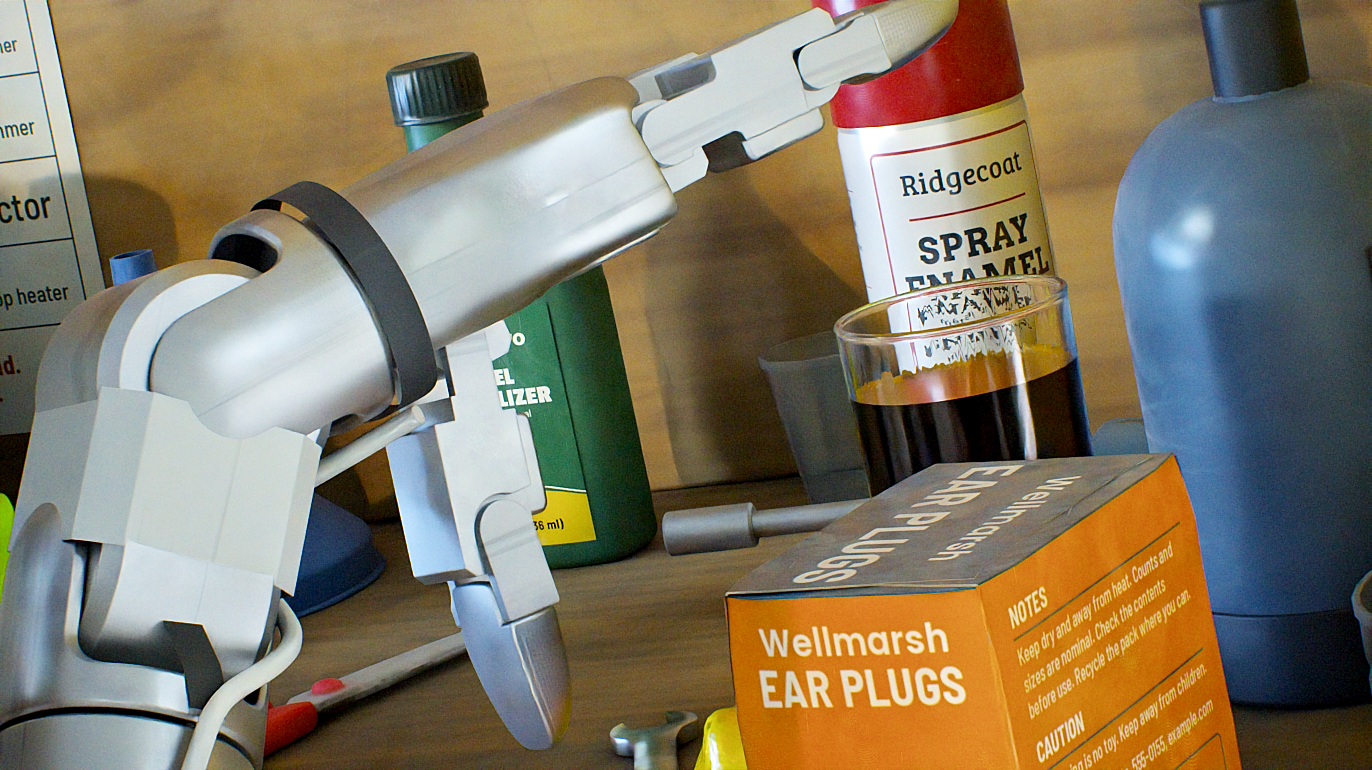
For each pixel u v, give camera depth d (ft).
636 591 4.534
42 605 2.790
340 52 5.013
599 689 4.155
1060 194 4.715
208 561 2.815
